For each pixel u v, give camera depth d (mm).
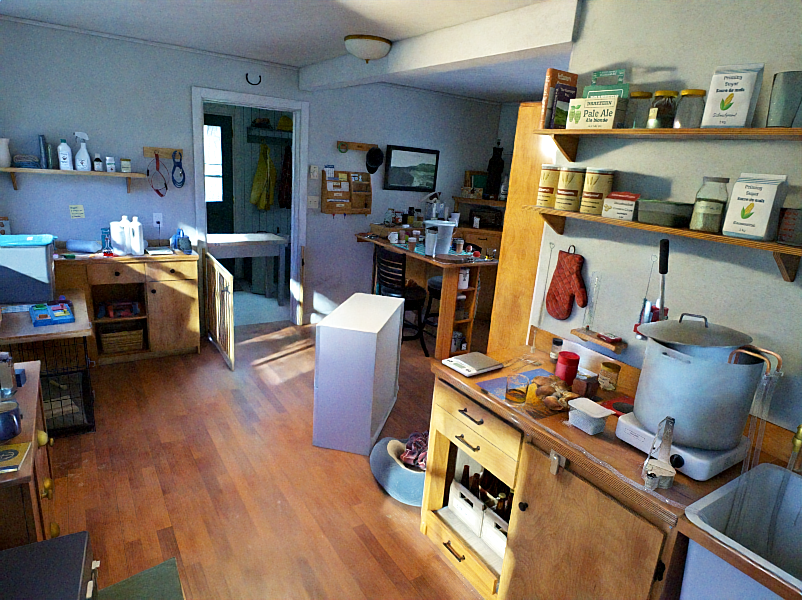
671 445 1467
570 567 1601
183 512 2368
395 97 4955
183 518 2330
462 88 4845
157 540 2190
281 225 6744
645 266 1918
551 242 2283
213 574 2040
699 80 1699
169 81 3876
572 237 2185
